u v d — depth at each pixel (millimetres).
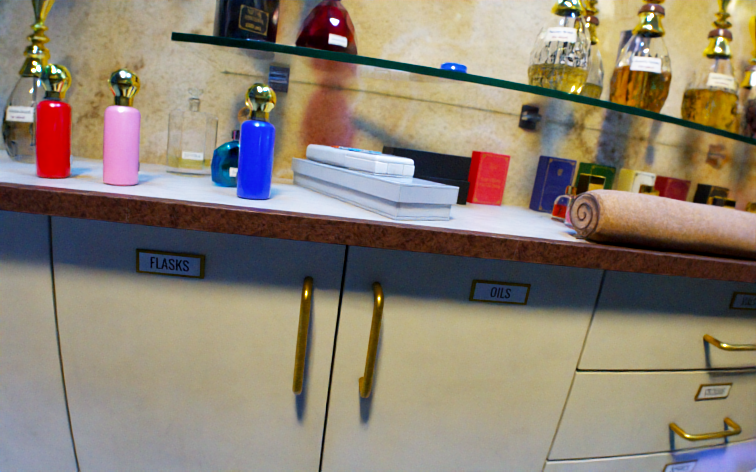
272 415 463
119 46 590
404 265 438
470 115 680
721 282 497
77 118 606
